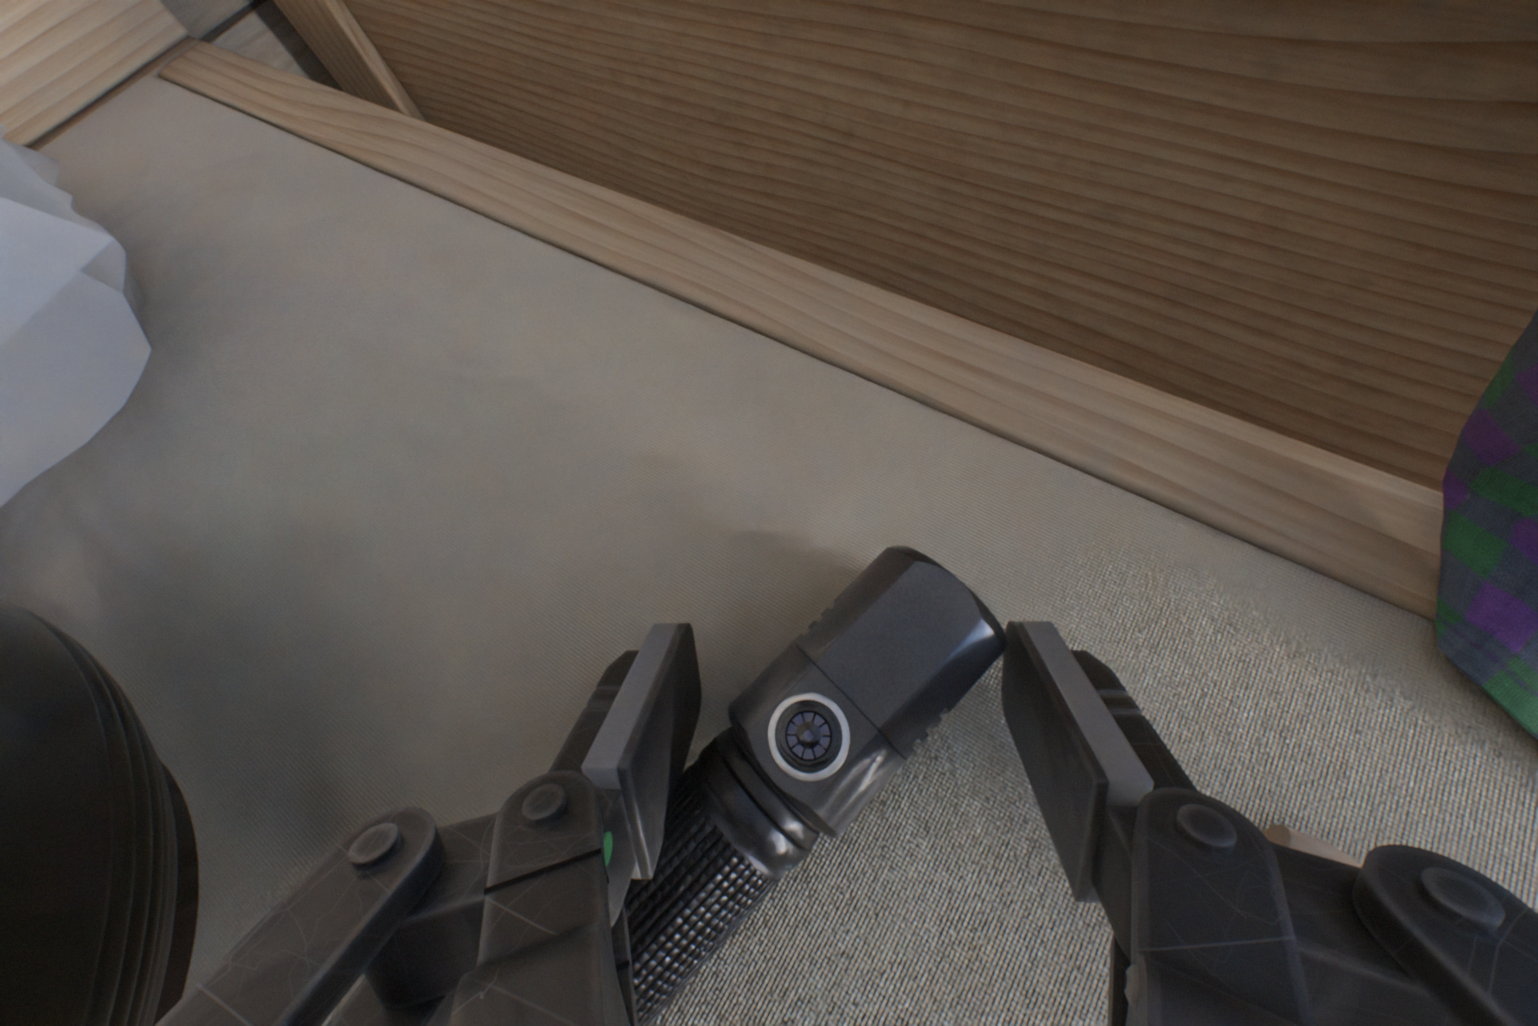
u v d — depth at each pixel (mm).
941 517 131
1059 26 131
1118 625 117
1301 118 122
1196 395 196
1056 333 207
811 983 100
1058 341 209
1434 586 114
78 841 84
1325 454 127
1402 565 116
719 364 158
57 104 268
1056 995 95
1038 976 96
